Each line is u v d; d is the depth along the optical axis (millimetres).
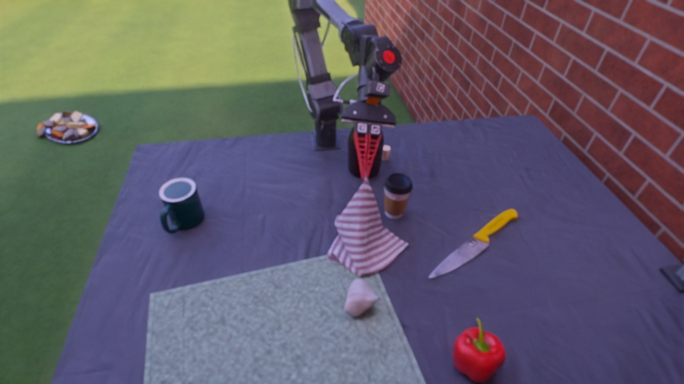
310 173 1042
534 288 786
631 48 1021
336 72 3264
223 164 1064
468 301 761
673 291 784
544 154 1127
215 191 983
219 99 2896
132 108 2782
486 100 1771
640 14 983
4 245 1835
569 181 1038
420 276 803
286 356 669
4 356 1441
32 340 1491
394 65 718
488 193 996
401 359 669
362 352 677
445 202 969
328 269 807
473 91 1877
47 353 1455
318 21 991
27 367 1413
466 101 1958
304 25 979
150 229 884
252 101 2881
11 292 1646
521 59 1487
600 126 1153
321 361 664
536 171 1067
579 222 926
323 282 783
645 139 1012
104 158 2347
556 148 1151
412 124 1231
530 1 1396
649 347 694
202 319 717
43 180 2188
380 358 670
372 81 699
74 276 1715
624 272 818
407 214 935
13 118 2665
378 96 721
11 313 1573
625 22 1029
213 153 1100
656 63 957
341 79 3170
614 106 1096
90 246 1843
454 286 786
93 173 2241
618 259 844
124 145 2448
